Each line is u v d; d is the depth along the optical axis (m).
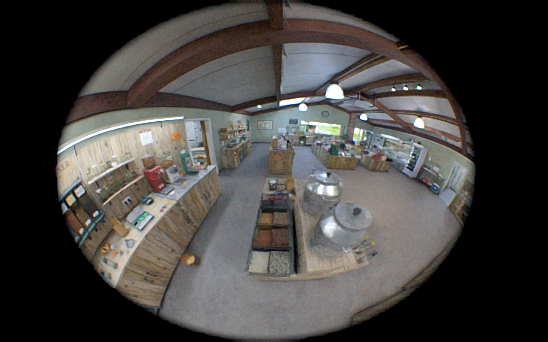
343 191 2.820
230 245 1.471
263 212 1.074
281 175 3.737
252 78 1.758
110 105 0.385
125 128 0.777
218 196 2.506
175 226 1.147
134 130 0.920
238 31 0.292
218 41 0.359
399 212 1.704
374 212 1.928
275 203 1.129
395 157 4.597
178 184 1.575
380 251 1.004
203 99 2.240
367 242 1.277
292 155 3.435
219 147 3.734
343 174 3.801
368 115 5.555
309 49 0.755
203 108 2.388
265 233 0.818
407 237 0.980
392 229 1.341
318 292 0.655
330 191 0.641
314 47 0.685
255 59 1.014
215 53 0.509
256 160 5.052
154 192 1.332
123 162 0.777
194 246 1.349
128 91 0.518
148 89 0.612
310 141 7.737
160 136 1.427
